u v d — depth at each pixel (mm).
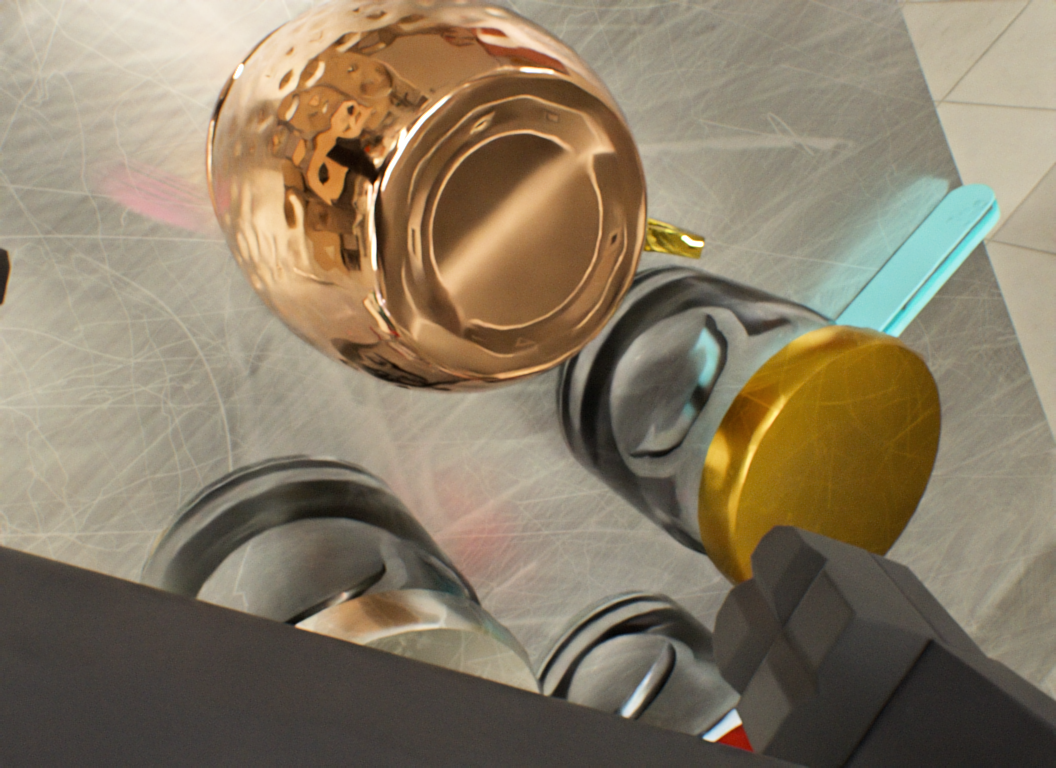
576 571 351
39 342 226
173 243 234
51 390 231
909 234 387
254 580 279
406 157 154
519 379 183
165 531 259
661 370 338
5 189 211
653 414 344
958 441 463
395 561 304
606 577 361
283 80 174
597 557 354
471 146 161
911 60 352
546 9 266
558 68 165
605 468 340
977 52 1130
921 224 389
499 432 309
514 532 328
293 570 285
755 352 362
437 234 163
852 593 77
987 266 424
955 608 521
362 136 156
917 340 415
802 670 79
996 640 563
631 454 345
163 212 230
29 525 239
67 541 246
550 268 178
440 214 162
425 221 161
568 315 184
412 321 165
